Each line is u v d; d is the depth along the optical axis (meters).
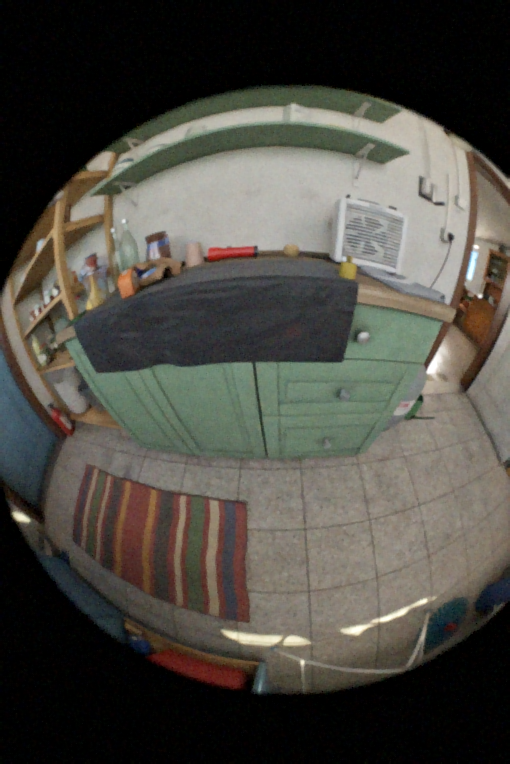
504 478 0.638
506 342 0.734
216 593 0.407
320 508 0.731
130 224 0.381
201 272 0.375
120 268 0.521
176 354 0.366
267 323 0.338
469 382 1.247
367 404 0.569
